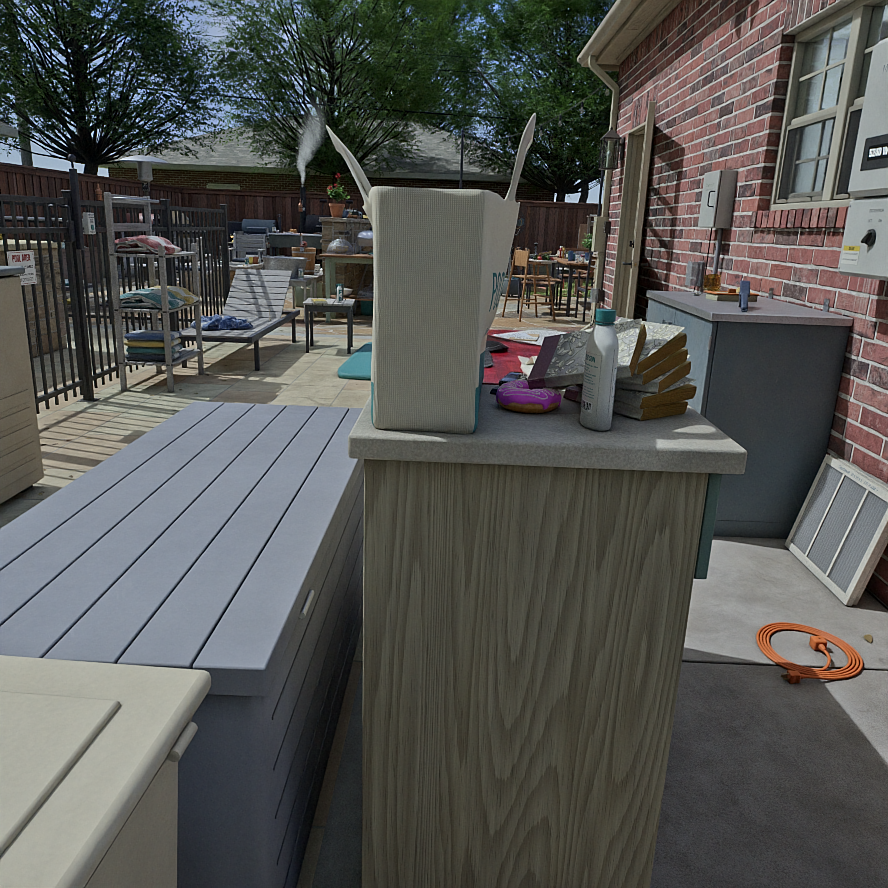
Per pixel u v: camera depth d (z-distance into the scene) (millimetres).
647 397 1133
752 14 3924
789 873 1446
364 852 1228
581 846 1217
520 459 1013
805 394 2885
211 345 7100
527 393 1145
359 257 8716
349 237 9665
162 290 4963
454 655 1122
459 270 974
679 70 5235
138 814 804
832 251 2975
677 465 1011
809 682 2073
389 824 1211
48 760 760
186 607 1150
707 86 4616
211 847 1106
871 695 2024
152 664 1004
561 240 18638
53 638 1053
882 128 2359
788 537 2967
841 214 2870
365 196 1066
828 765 1748
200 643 1055
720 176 4048
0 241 6036
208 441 2004
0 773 740
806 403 2895
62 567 1264
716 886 1411
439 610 1101
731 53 4209
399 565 1082
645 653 1115
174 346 5251
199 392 5189
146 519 1476
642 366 1119
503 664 1125
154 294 5089
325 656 1592
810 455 2953
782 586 2637
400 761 1177
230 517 1510
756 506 3017
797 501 3008
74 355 6347
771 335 2824
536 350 1752
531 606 1097
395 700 1145
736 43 4138
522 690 1137
